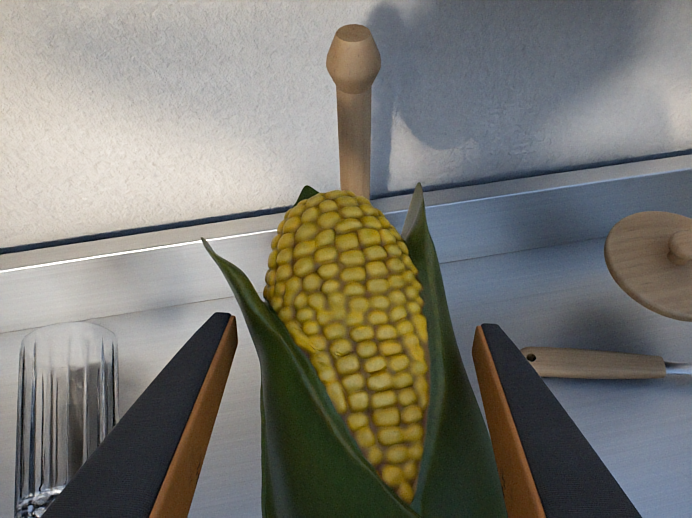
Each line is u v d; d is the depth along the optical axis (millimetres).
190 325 517
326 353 116
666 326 507
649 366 458
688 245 431
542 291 534
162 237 468
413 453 110
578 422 451
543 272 548
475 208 498
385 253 126
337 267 121
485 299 529
